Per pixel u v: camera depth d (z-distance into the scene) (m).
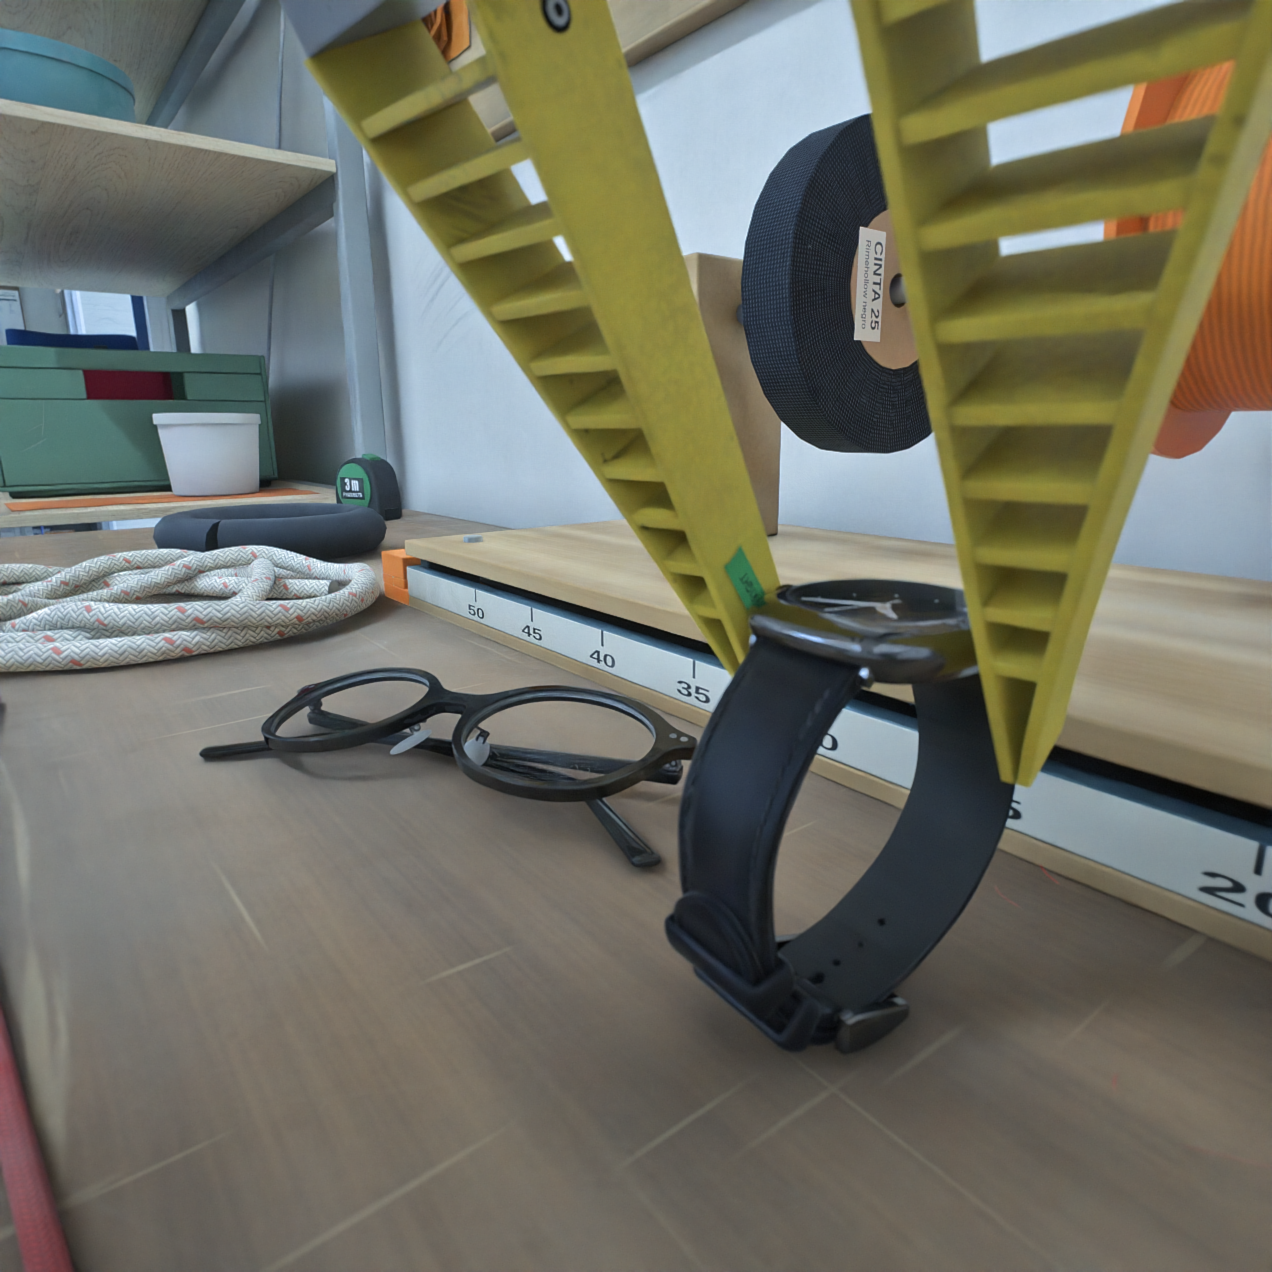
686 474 0.124
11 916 0.163
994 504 0.098
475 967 0.146
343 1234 0.098
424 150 0.119
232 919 0.161
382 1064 0.124
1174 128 0.071
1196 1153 0.108
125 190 0.955
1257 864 0.145
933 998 0.138
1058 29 0.362
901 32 0.069
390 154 0.116
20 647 0.317
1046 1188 0.103
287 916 0.162
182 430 0.914
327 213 0.963
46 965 0.148
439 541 0.425
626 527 0.476
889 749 0.204
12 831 0.197
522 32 0.093
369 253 0.928
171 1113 0.116
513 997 0.139
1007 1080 0.120
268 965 0.147
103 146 0.806
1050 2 0.363
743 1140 0.111
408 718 0.224
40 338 1.470
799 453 0.514
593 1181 0.105
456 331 0.848
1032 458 0.089
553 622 0.324
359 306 0.932
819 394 0.310
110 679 0.317
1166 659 0.204
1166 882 0.157
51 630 0.344
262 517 0.656
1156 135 0.072
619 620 0.372
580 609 0.395
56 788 0.221
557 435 0.728
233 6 1.129
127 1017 0.135
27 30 1.246
